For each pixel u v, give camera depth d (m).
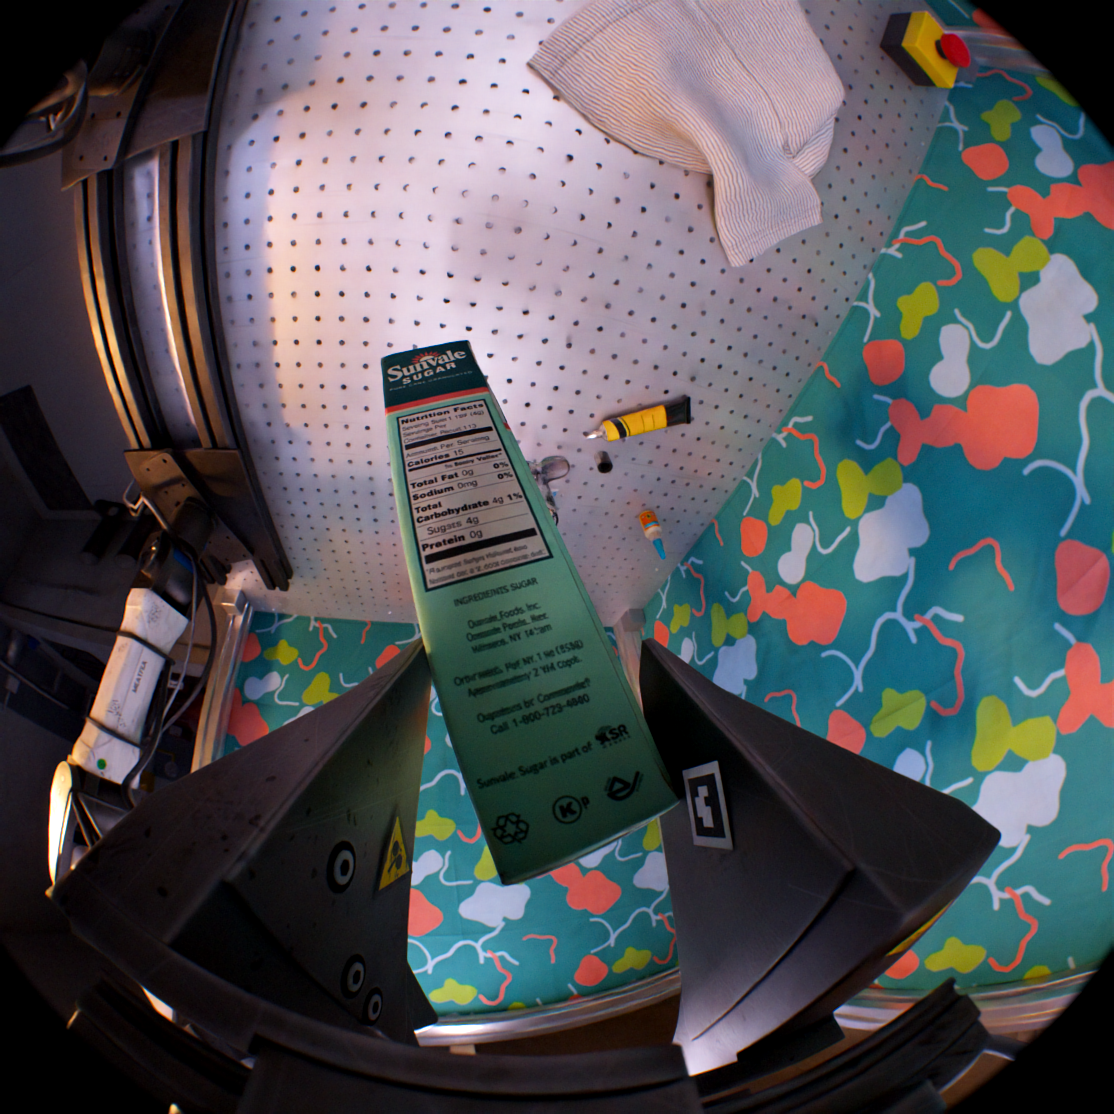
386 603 0.653
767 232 0.251
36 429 0.618
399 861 0.053
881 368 0.292
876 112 0.118
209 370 0.246
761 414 0.439
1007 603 0.170
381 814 0.051
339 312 0.278
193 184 0.116
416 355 0.132
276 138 0.134
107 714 0.163
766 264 0.285
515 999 0.315
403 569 0.585
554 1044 0.865
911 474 0.272
